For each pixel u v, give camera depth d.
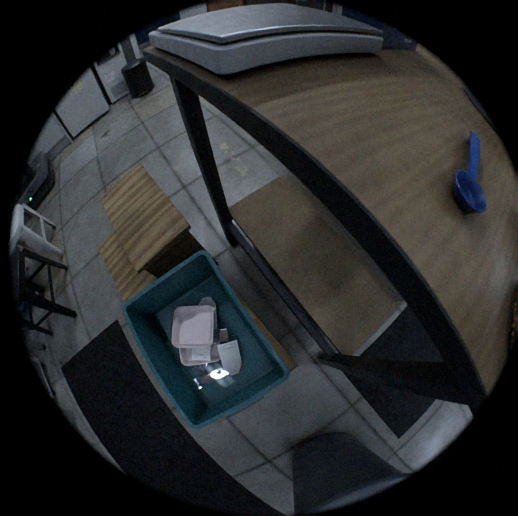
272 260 0.820
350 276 0.799
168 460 0.711
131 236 0.644
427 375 0.228
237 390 0.632
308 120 0.144
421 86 0.188
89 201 1.201
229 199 1.169
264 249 0.834
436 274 0.107
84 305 0.974
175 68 0.200
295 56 0.167
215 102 0.185
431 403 0.793
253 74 0.171
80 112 1.302
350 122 0.145
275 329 0.960
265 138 0.160
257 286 1.021
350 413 0.821
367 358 0.482
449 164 0.137
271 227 0.862
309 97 0.156
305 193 0.552
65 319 0.938
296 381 0.883
